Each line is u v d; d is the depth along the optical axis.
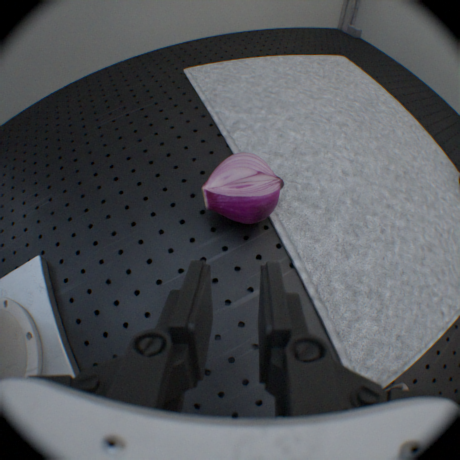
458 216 0.305
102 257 0.269
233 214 0.253
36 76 0.381
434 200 0.316
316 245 0.277
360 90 0.440
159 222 0.291
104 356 0.219
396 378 0.208
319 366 0.057
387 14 0.490
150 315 0.243
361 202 0.306
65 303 0.241
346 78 0.459
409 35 0.477
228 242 0.282
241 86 0.414
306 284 0.257
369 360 0.218
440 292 0.249
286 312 0.074
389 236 0.285
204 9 0.467
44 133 0.372
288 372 0.056
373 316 0.240
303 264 0.267
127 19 0.402
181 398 0.071
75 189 0.311
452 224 0.297
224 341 0.234
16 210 0.295
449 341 0.221
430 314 0.237
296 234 0.283
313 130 0.364
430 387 0.196
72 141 0.359
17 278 0.232
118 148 0.345
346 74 0.469
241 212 0.247
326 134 0.362
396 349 0.221
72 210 0.296
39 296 0.225
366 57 0.552
